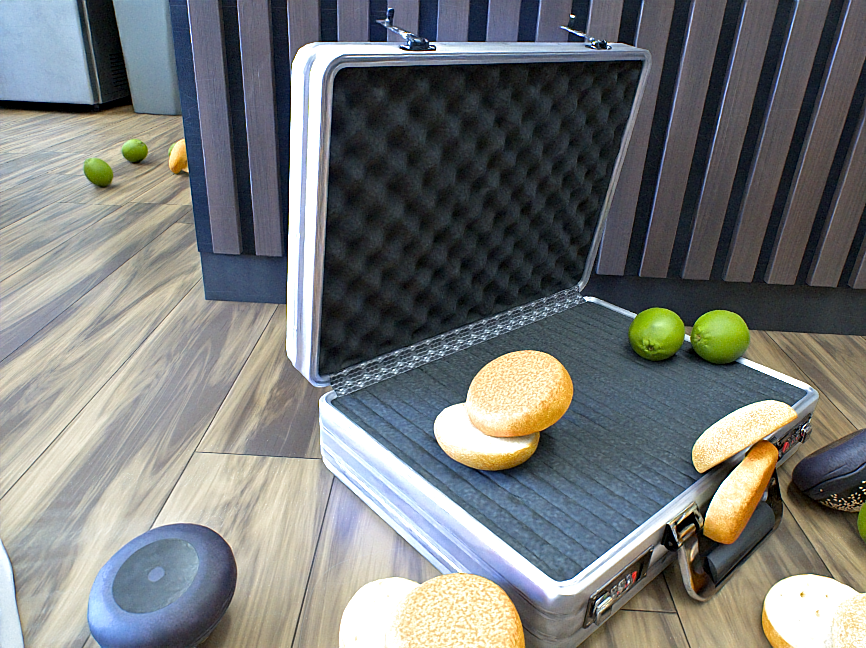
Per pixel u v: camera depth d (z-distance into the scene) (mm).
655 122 892
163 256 1189
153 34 2353
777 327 1025
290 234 600
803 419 688
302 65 512
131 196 1516
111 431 717
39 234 1261
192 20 837
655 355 741
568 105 712
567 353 768
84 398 772
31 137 2033
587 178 817
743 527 557
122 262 1154
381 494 595
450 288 747
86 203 1452
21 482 638
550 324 835
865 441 615
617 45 742
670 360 766
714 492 576
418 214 648
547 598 456
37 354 857
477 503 531
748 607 544
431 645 427
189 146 924
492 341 786
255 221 954
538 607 465
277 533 594
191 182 947
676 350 742
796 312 1013
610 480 564
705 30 826
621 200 925
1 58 2325
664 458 596
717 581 549
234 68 877
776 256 955
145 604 446
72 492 629
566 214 815
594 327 834
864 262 955
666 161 899
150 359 860
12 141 1971
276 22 850
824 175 901
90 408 754
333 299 621
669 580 566
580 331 821
